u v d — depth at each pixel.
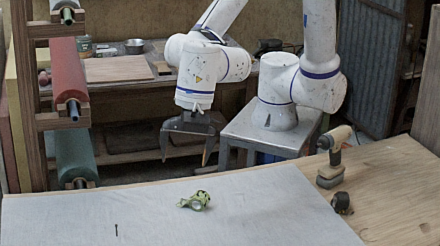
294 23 3.699
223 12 1.552
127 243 1.380
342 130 1.592
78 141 1.957
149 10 3.430
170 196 1.617
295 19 3.693
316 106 1.857
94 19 3.363
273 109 1.997
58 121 1.627
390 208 1.460
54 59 2.032
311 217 1.465
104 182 3.087
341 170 1.622
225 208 1.543
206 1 3.504
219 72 1.335
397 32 3.039
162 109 3.630
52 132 3.243
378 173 1.672
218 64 1.327
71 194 1.621
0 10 2.225
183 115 1.249
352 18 3.562
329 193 1.585
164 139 1.332
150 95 2.834
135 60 3.041
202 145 3.127
